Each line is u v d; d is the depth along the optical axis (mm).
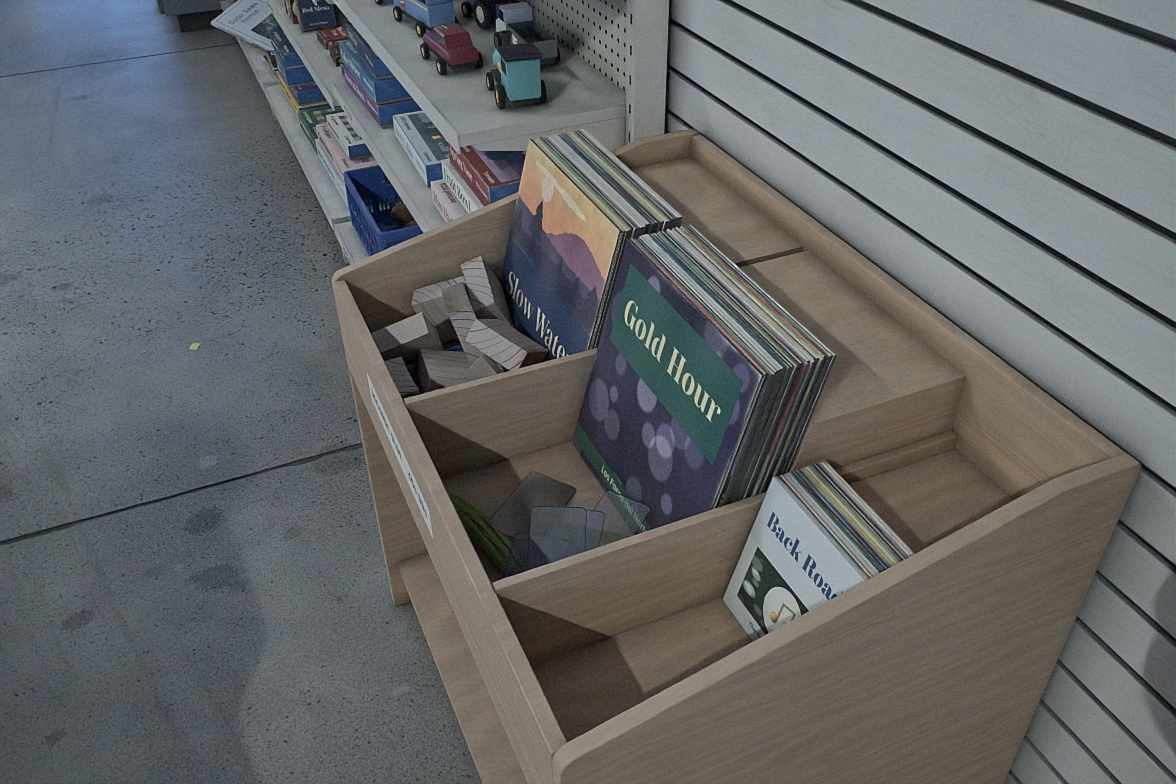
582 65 1865
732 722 929
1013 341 1109
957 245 1153
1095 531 1013
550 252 1441
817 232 1356
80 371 2578
